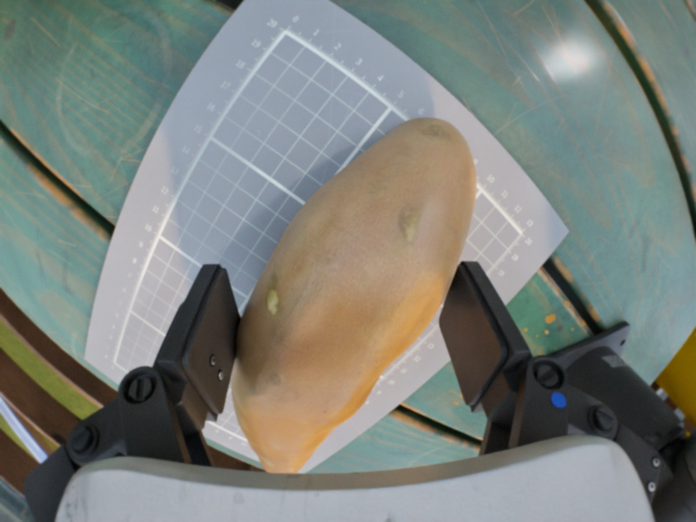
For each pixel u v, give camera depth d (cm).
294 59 9.3
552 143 10.8
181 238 11.7
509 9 8.5
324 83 9.7
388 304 7.2
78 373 51.9
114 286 12.5
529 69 9.6
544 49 9.2
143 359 14.3
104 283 12.4
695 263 13.8
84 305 13.2
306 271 7.5
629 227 12.5
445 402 16.5
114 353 14.2
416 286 7.1
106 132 9.9
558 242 12.4
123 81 9.1
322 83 9.7
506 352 6.5
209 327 7.5
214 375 7.6
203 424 6.8
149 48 8.7
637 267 13.5
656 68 8.7
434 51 9.5
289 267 7.9
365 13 8.8
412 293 7.2
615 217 12.2
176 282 12.5
